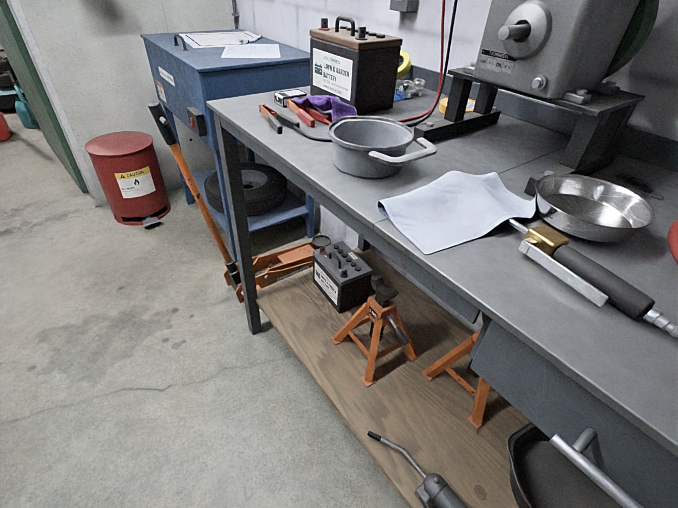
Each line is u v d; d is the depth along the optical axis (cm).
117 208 193.4
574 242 50.5
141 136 190.1
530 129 85.2
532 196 60.0
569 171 61.2
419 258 46.8
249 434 114.9
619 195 54.9
